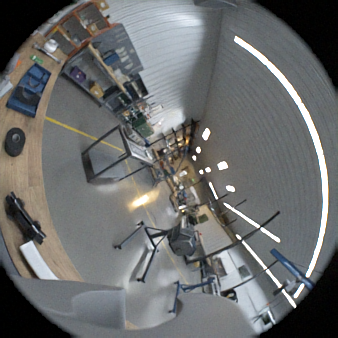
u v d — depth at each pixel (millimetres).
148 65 2407
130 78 2561
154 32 1348
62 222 742
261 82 1657
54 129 983
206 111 6244
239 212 7766
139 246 1763
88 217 1122
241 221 7803
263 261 4182
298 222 1608
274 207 3099
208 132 5646
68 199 950
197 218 7439
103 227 1274
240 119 3611
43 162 743
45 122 821
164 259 2268
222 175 9021
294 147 1571
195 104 5565
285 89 1064
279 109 1599
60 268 126
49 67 209
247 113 3022
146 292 1085
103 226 1284
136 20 870
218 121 5512
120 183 2273
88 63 1481
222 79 3136
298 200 1685
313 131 713
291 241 1830
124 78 2333
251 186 4785
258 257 5070
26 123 152
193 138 10267
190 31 1429
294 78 624
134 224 2023
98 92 2117
